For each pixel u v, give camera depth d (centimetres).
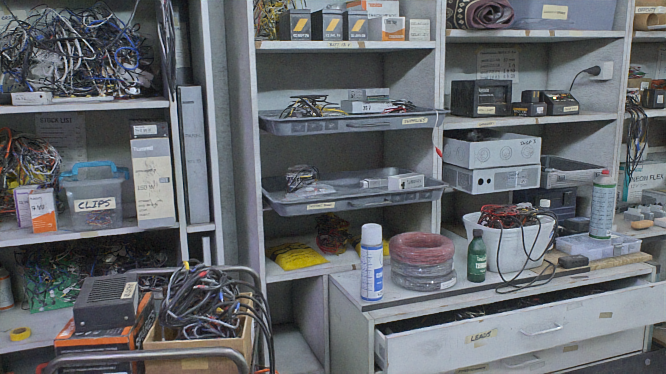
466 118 197.1
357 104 178.0
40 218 152.5
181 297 110.6
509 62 232.4
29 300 173.6
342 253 191.6
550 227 178.1
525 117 196.6
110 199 154.1
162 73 176.0
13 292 183.1
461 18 175.1
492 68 230.1
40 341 156.1
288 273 173.7
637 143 210.2
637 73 239.5
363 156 217.9
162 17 148.5
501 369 169.8
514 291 165.8
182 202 161.8
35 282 172.9
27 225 160.1
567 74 229.1
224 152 199.2
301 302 206.3
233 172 200.9
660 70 262.2
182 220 162.9
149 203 155.3
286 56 199.5
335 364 180.7
